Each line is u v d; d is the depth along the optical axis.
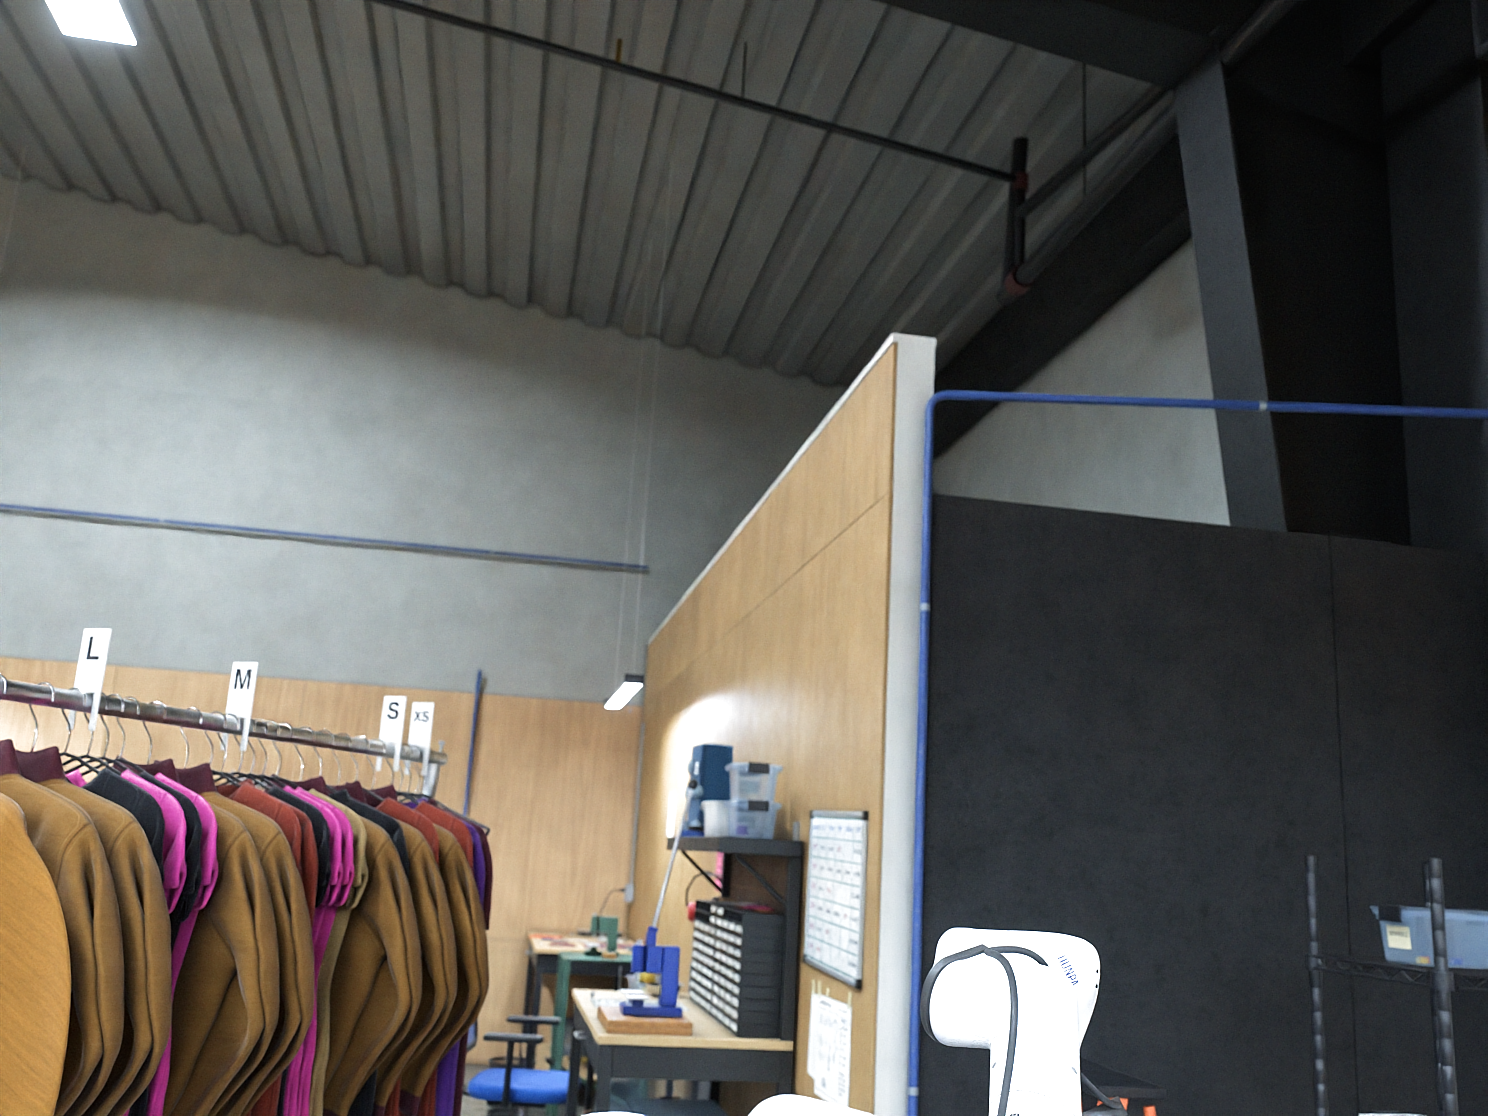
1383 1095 3.410
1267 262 4.407
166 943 1.890
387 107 7.396
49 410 8.861
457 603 9.098
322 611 8.913
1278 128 4.538
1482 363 3.912
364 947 2.479
